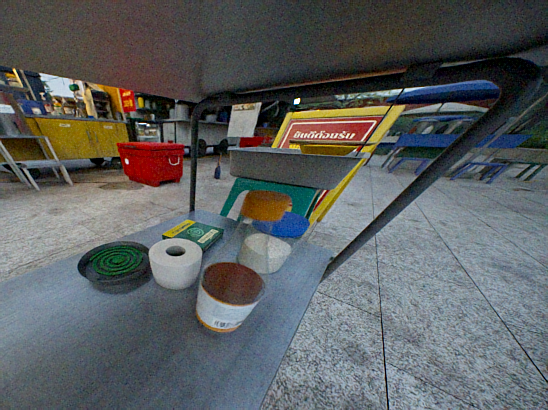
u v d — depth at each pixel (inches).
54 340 10.04
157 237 20.31
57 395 7.93
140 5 5.07
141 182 80.90
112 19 5.70
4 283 13.78
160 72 10.46
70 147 85.81
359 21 5.60
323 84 11.48
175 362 9.15
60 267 15.52
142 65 9.45
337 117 29.91
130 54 8.17
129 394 8.00
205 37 6.66
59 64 9.49
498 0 4.67
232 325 8.95
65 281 14.06
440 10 5.07
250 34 6.42
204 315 9.18
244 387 8.28
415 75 8.92
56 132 79.22
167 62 9.00
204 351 9.64
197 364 9.09
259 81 11.85
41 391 8.05
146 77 11.41
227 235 20.95
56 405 7.64
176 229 19.82
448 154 9.94
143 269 14.39
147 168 70.31
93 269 15.21
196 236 18.51
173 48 7.54
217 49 7.57
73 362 9.09
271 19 5.58
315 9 5.11
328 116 30.49
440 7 4.96
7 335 10.25
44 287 13.48
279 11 5.22
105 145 96.19
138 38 6.80
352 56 8.01
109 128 93.05
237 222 24.15
